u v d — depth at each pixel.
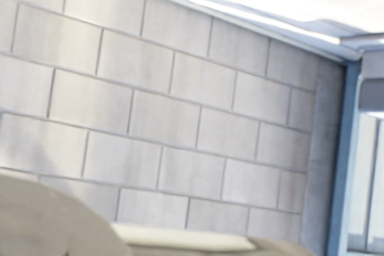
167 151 3.444
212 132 3.617
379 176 4.025
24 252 0.051
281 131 3.922
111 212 3.253
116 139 3.262
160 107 3.411
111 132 3.252
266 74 3.844
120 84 3.278
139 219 3.347
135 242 0.058
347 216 3.816
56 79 3.068
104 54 3.213
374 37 3.541
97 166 3.202
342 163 3.839
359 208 3.921
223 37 3.651
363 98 3.648
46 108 3.043
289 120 3.958
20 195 0.057
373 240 4.002
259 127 3.822
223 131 3.662
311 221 4.084
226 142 3.676
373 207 3.983
